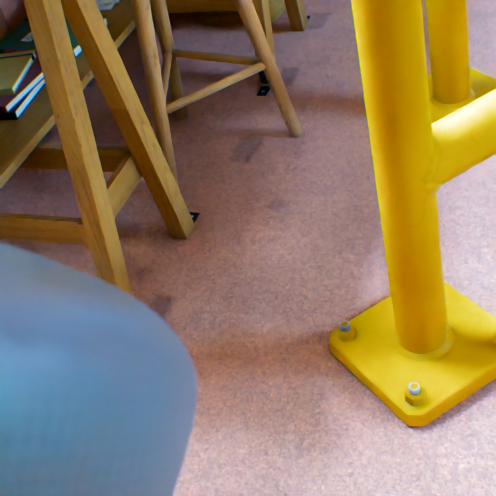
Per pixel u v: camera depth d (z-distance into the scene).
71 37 1.928
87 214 1.434
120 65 1.456
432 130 1.168
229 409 1.396
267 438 1.338
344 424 1.329
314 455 1.297
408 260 1.229
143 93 2.241
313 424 1.341
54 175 2.029
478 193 1.676
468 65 1.812
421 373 1.333
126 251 1.759
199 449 1.348
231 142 1.985
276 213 1.755
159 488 0.051
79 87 1.347
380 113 1.082
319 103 2.035
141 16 1.654
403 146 1.104
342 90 2.059
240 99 2.121
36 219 1.498
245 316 1.549
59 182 2.002
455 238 1.593
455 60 1.785
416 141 1.103
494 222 1.605
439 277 1.268
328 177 1.811
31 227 1.515
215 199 1.832
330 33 2.284
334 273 1.587
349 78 2.093
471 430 1.276
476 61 2.037
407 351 1.363
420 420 1.285
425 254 1.223
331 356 1.438
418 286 1.259
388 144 1.107
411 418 1.287
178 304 1.608
